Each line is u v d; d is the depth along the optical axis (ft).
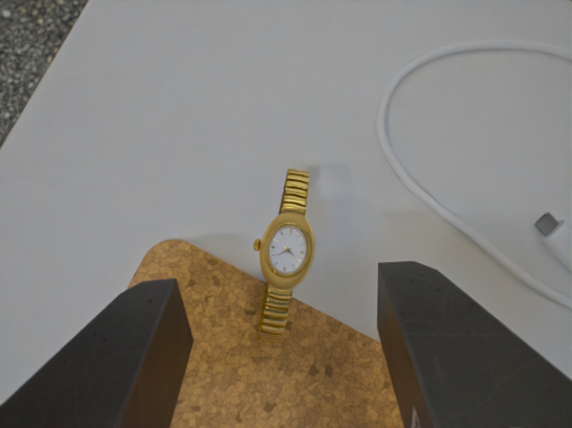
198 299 0.515
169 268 0.516
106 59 0.540
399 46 0.562
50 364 0.295
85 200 0.527
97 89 0.537
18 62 3.014
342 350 0.520
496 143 0.559
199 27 0.549
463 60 0.565
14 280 0.516
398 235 0.544
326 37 0.557
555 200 0.558
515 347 0.269
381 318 0.372
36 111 0.531
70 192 0.526
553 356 0.544
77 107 0.534
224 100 0.544
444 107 0.559
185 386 0.508
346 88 0.554
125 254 0.525
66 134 0.531
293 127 0.547
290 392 0.513
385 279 0.344
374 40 0.560
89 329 0.325
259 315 0.518
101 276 0.521
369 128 0.552
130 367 0.284
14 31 3.028
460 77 0.563
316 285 0.534
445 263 0.545
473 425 0.224
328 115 0.550
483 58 0.567
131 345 0.304
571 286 0.551
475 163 0.556
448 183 0.552
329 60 0.555
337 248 0.539
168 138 0.537
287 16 0.556
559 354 0.544
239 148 0.541
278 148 0.544
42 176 0.526
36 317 0.514
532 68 0.569
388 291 0.330
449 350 0.271
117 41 0.542
